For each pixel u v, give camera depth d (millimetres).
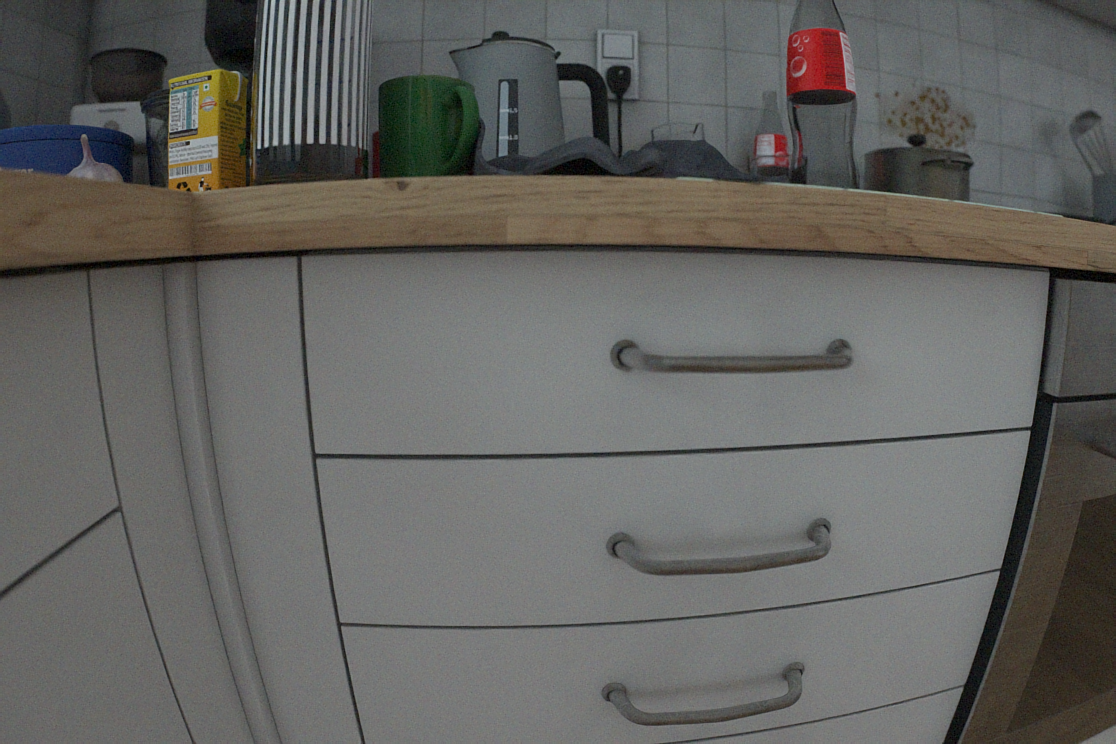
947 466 441
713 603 444
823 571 448
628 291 396
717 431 418
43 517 228
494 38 665
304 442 397
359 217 337
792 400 419
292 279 377
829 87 415
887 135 958
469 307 390
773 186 353
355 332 387
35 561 218
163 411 352
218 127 391
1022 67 950
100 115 606
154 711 294
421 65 884
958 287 414
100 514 276
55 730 204
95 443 277
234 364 384
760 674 463
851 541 445
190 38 836
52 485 238
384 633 428
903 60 935
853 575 452
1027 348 429
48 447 237
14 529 206
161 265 349
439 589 424
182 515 367
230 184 414
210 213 329
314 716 440
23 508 214
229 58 586
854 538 445
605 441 413
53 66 732
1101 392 421
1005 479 450
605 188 346
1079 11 919
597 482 418
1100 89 969
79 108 591
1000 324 423
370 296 383
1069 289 402
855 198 358
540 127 685
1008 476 450
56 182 202
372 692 438
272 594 416
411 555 418
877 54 930
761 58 920
